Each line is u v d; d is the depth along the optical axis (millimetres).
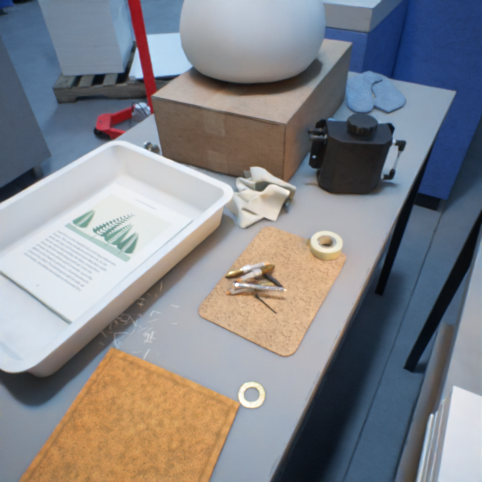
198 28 797
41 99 3243
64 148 2713
